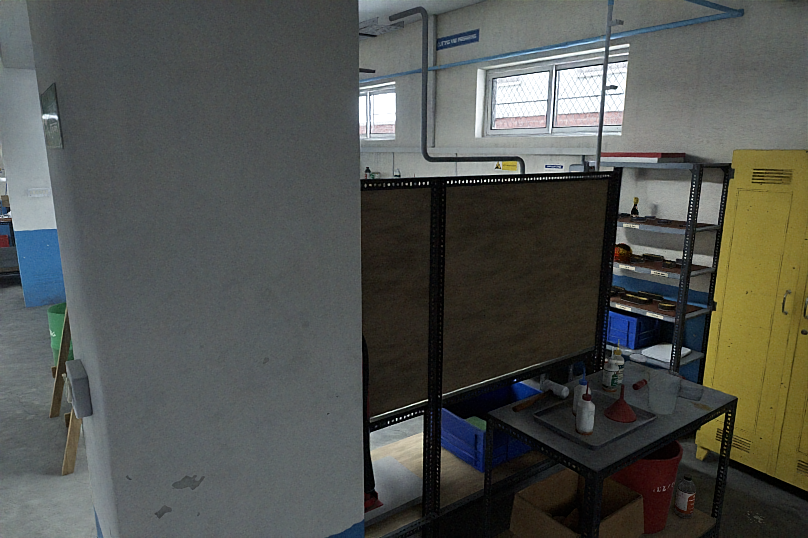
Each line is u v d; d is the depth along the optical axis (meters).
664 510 2.341
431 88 5.493
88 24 0.887
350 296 1.268
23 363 4.757
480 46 4.951
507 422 2.090
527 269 2.444
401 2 4.916
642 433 2.016
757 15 3.186
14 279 7.749
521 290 2.445
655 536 2.342
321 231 1.194
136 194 0.970
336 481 1.341
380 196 1.927
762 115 3.226
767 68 3.177
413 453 2.888
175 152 0.995
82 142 0.910
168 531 1.117
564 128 4.502
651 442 1.957
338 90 1.157
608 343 3.831
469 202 2.173
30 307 6.408
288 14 1.068
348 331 1.283
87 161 0.919
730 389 3.102
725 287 3.054
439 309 2.159
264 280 1.138
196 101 1.000
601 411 2.174
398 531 2.241
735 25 3.282
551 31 4.324
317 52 1.116
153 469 1.077
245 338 1.138
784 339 2.853
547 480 2.312
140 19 0.927
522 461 2.820
